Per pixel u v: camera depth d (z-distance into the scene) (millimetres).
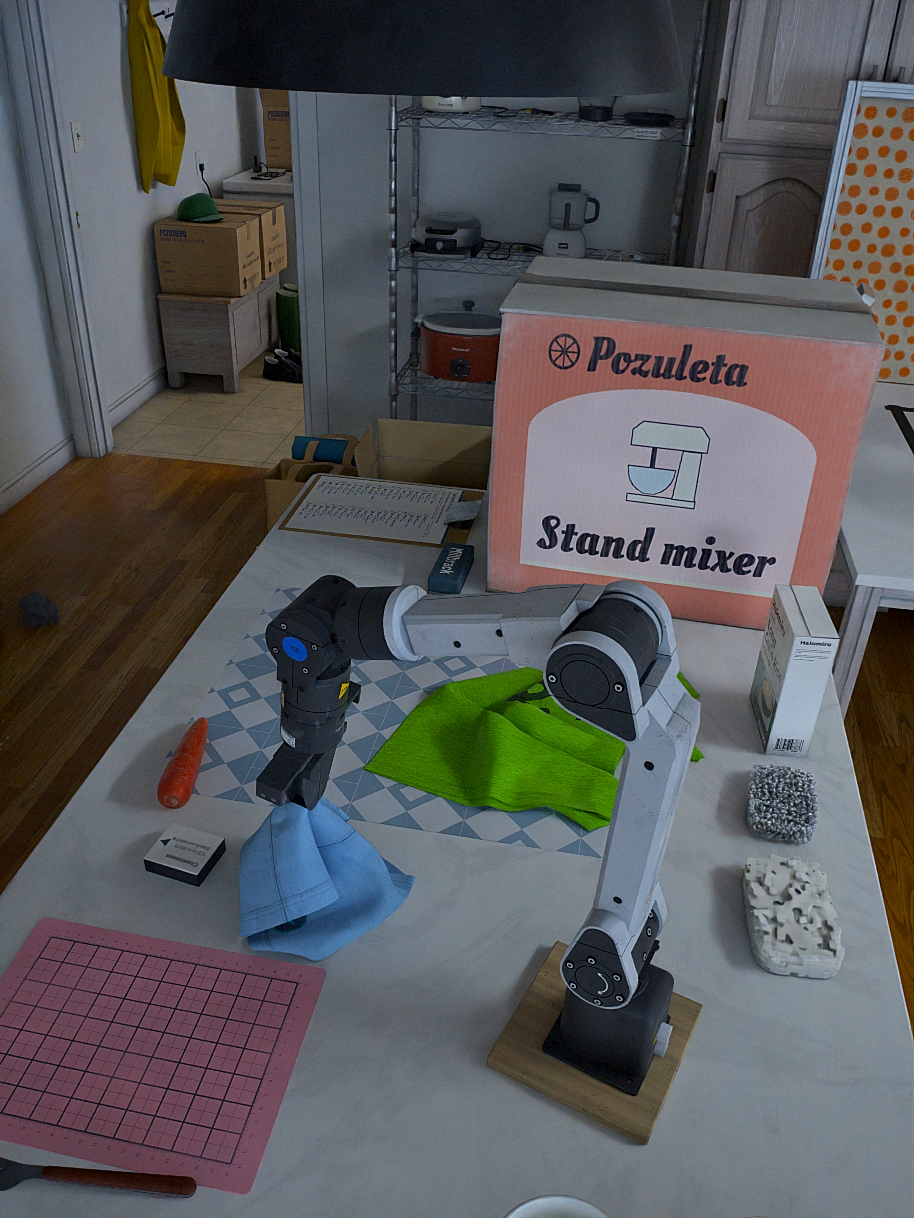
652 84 428
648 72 426
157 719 1269
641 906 761
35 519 3679
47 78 3448
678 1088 856
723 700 1335
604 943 766
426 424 3288
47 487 3912
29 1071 849
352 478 1894
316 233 3496
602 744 1222
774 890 1016
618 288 1427
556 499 1446
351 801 1151
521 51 389
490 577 1542
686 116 3049
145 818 1118
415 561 1634
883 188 2226
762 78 2476
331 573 1594
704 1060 880
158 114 4230
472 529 1735
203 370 4821
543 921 1010
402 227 3447
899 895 2234
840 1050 890
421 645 743
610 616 672
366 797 1157
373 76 385
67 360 3940
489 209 3362
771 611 1256
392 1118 827
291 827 951
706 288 1440
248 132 5542
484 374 3316
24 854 2272
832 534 1379
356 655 777
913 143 2168
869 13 2360
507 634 692
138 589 3275
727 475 1369
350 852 1001
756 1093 853
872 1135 822
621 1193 778
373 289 3581
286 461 3330
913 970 2059
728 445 1347
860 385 1268
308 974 945
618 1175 790
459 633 720
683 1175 791
